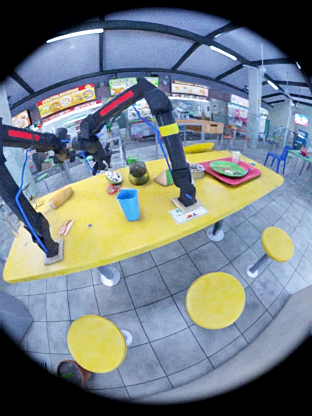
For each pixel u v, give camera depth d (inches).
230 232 50.03
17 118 87.29
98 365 8.53
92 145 15.54
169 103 10.93
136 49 78.42
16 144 7.41
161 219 18.15
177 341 21.86
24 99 72.97
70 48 45.56
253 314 23.03
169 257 44.70
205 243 47.67
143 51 84.15
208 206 19.45
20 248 13.87
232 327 22.00
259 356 9.01
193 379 11.75
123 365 15.78
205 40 54.41
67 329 21.86
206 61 106.98
